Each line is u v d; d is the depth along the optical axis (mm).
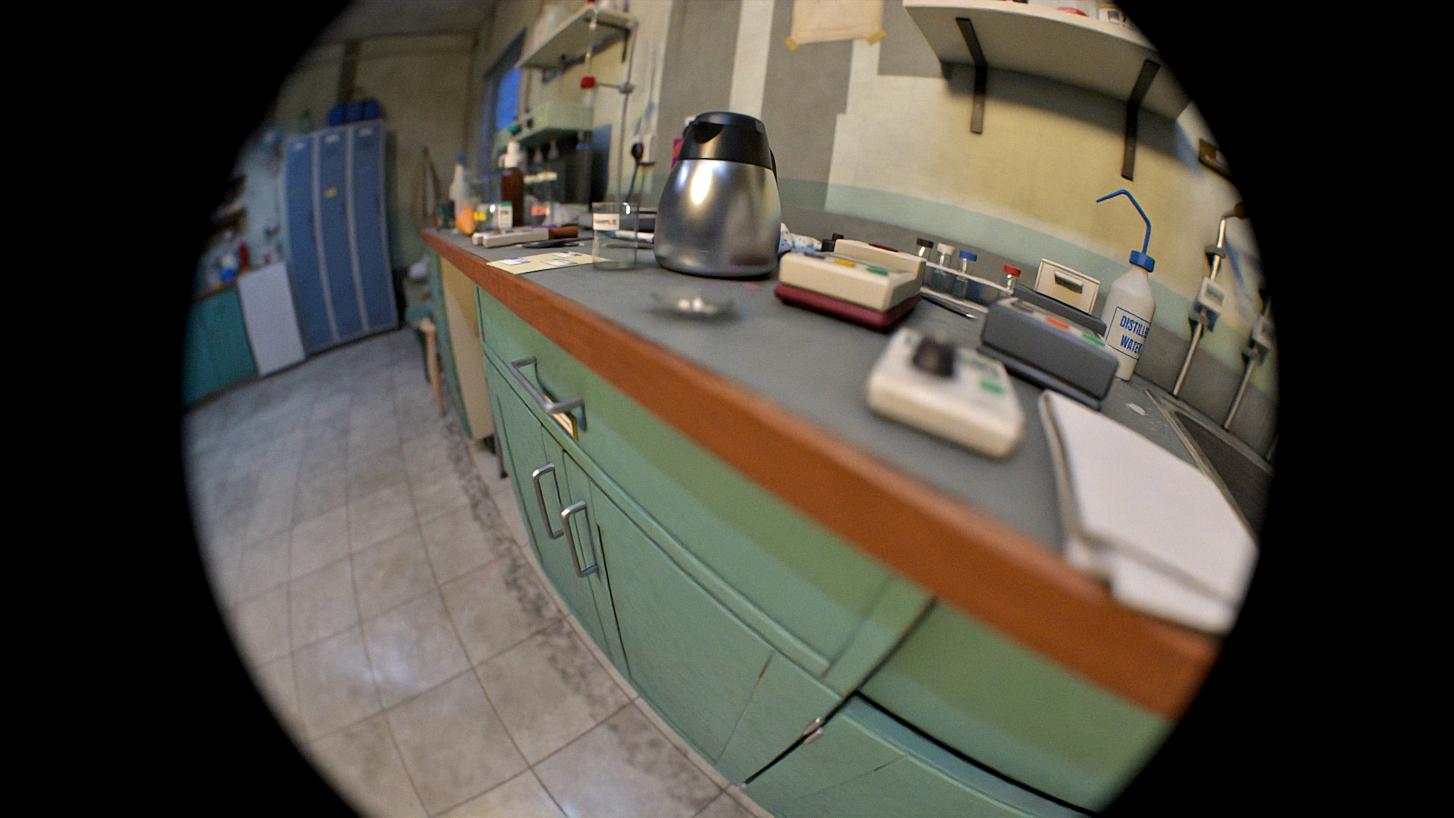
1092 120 309
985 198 494
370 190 1838
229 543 553
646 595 385
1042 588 89
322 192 1515
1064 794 105
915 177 564
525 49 1380
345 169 1588
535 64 1089
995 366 187
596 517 399
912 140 540
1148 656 58
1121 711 86
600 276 351
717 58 729
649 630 427
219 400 1166
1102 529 83
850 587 180
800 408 161
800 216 733
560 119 895
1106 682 70
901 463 133
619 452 313
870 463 130
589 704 690
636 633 475
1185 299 292
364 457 1220
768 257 386
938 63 442
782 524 201
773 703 270
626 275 362
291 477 970
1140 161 278
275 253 1395
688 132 342
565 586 737
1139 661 61
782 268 300
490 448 1403
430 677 617
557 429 402
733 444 173
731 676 313
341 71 1252
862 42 509
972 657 154
